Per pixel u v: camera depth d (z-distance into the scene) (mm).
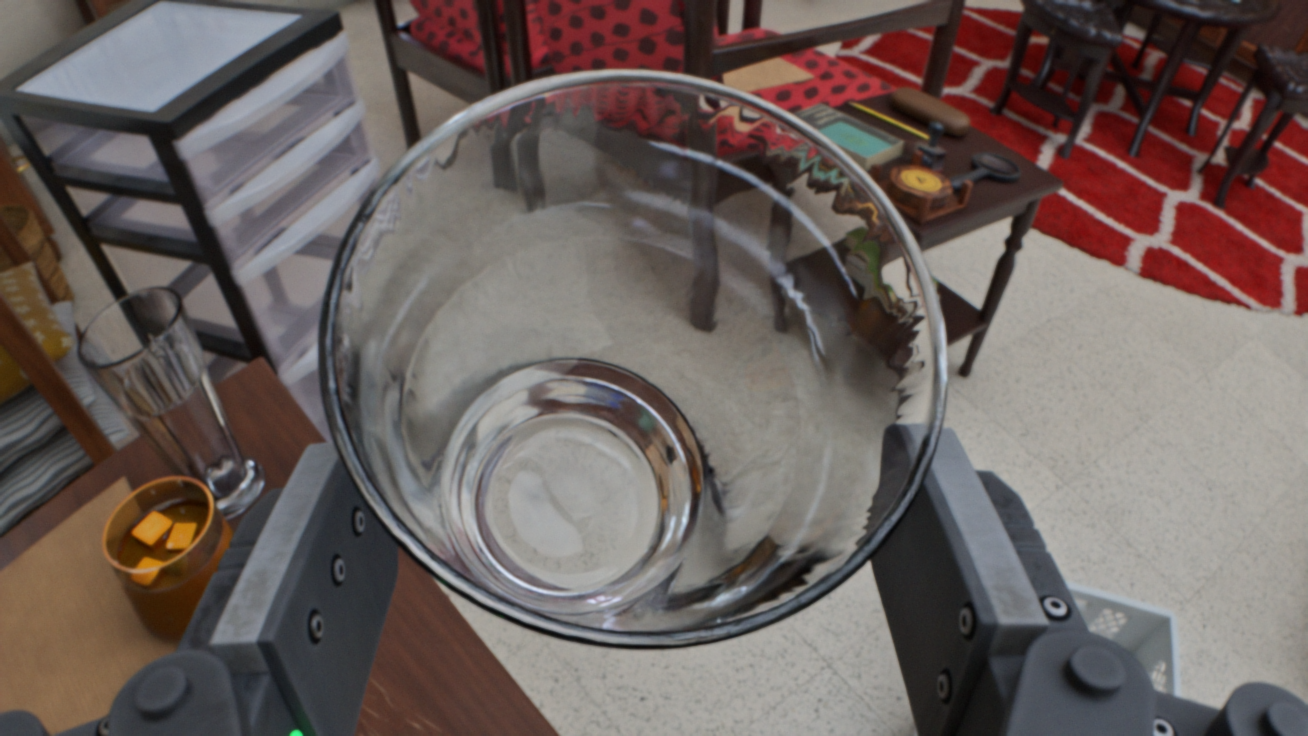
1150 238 1914
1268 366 1746
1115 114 2230
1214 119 2294
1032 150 2061
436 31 1566
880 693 1359
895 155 1147
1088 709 64
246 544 87
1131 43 2517
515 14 1249
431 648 536
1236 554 1499
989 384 1639
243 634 71
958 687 79
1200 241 1940
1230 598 1457
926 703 89
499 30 1351
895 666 1378
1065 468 1558
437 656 534
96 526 570
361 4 2503
